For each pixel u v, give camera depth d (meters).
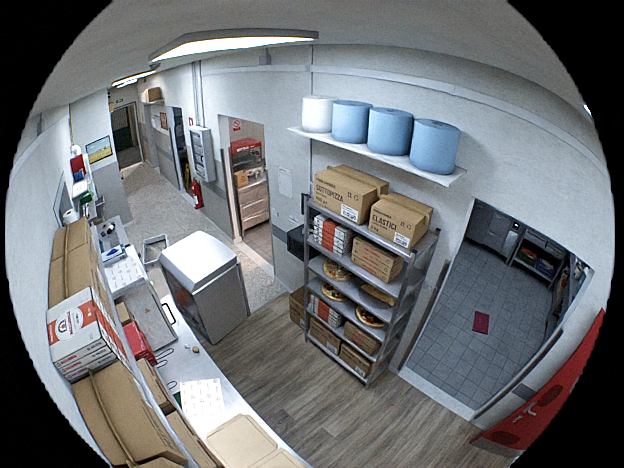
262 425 1.500
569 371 0.890
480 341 2.927
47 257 0.946
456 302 3.509
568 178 0.935
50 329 0.601
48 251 0.995
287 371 2.765
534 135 1.028
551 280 3.380
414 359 2.839
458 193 1.555
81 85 1.066
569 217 0.998
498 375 2.463
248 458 1.246
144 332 1.746
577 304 1.029
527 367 1.479
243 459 1.235
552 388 1.024
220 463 0.846
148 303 1.694
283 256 3.469
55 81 0.383
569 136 0.808
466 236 4.812
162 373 1.737
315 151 2.348
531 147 1.073
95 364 0.643
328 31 0.976
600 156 0.624
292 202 2.887
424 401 2.383
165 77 4.451
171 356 1.877
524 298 3.428
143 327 1.726
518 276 3.849
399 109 1.619
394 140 1.485
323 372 2.760
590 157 0.712
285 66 2.108
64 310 0.694
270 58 2.235
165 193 6.143
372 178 1.904
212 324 2.821
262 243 4.596
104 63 0.681
